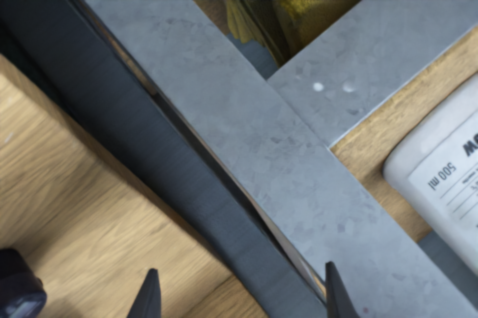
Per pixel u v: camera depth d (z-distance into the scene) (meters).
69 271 0.464
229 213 0.758
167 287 0.614
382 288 0.303
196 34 0.345
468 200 0.361
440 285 0.300
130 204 0.448
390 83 0.327
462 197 0.362
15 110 0.308
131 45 0.349
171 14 0.349
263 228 0.726
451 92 0.372
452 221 0.366
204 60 0.341
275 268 0.737
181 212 0.767
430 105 0.365
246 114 0.331
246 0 0.576
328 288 0.269
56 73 0.830
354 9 0.338
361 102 0.327
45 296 0.393
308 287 0.672
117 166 0.441
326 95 0.330
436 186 0.368
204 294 0.702
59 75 0.829
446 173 0.365
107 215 0.439
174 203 0.770
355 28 0.336
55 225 0.406
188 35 0.345
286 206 0.318
